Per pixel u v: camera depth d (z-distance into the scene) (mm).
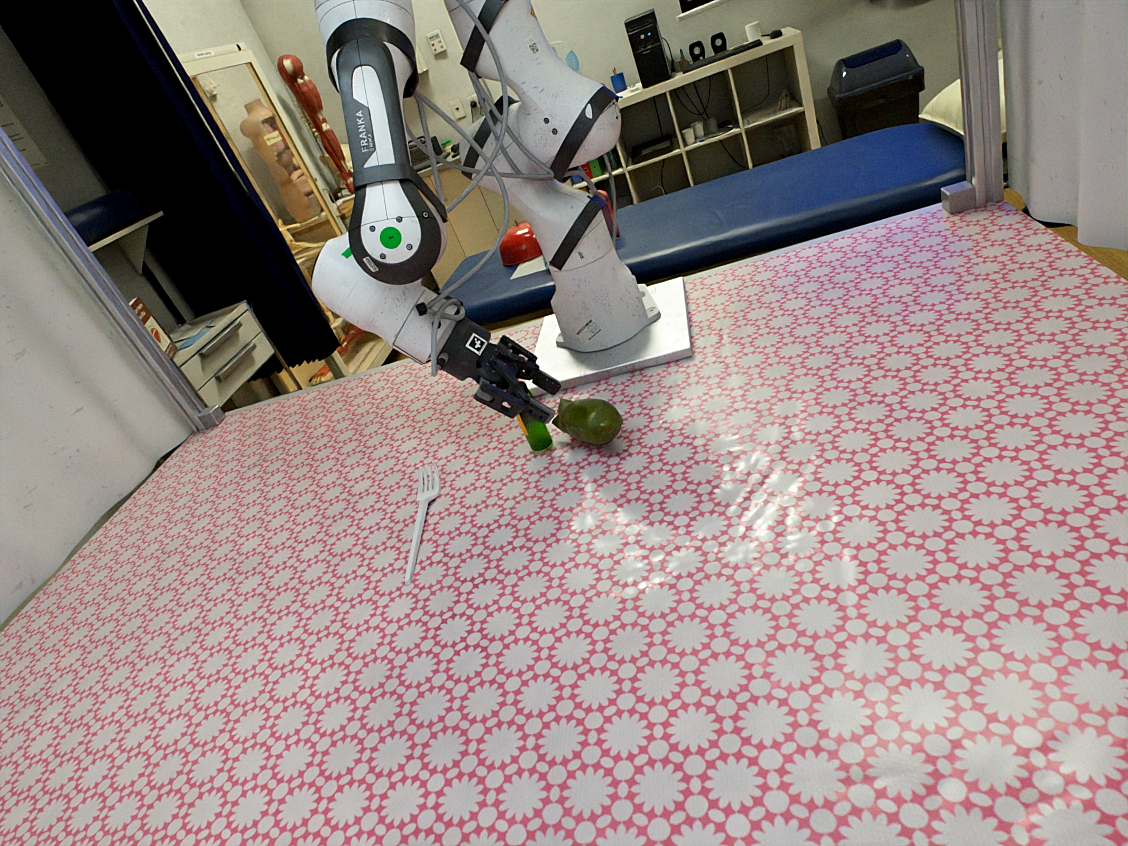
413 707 631
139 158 2743
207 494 1220
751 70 3931
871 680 492
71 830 655
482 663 645
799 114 3861
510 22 853
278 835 566
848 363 831
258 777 627
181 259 3004
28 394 1224
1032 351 723
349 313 808
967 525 572
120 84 2580
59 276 1325
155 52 2544
